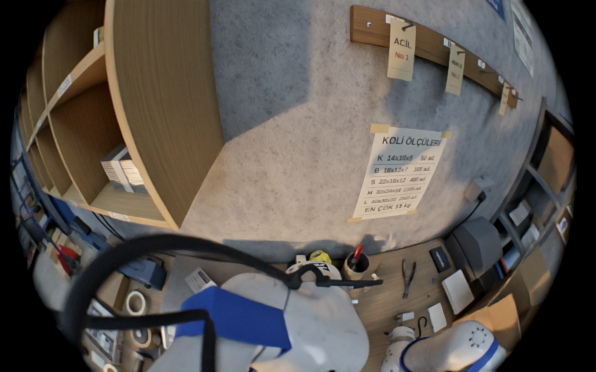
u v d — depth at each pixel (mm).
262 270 85
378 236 505
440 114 275
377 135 305
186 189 174
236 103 267
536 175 256
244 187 367
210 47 207
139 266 390
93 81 101
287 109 277
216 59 222
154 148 121
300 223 441
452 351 62
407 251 556
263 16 190
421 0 149
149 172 114
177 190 156
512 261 414
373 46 215
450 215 492
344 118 287
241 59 227
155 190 122
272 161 333
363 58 228
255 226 445
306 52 225
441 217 489
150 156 115
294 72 243
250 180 357
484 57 177
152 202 166
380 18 176
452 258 468
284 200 392
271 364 59
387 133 303
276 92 260
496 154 333
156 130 122
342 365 55
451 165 352
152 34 88
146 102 104
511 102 206
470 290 299
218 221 434
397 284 456
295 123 291
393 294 429
